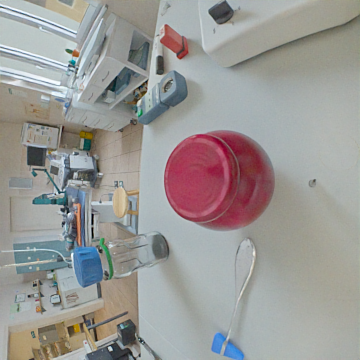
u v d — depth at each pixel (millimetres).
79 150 3981
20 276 2841
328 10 76
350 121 99
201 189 112
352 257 91
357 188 95
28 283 2884
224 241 187
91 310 2750
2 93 1667
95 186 3119
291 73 135
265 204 112
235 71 185
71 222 1273
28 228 3194
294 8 87
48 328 2963
